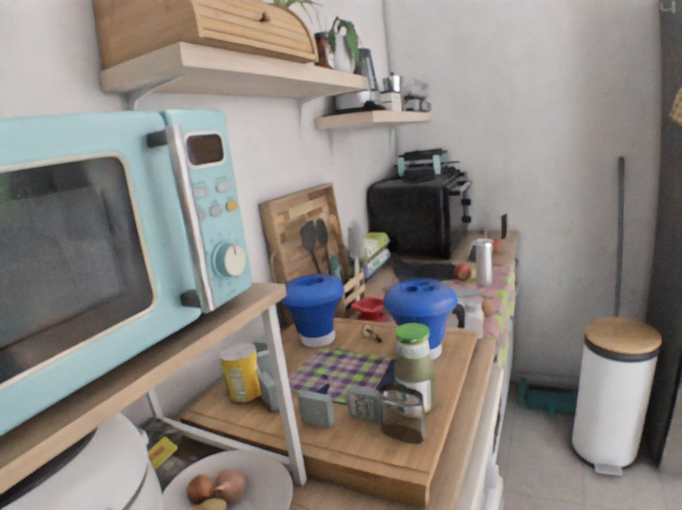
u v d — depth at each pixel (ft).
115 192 1.219
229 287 1.693
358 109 4.677
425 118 6.368
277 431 2.430
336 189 5.285
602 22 5.374
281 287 1.948
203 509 1.970
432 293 2.861
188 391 3.100
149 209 1.326
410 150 7.258
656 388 5.332
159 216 1.364
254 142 3.766
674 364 4.666
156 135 1.276
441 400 2.541
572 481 5.201
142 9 2.086
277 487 2.074
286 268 3.952
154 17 2.067
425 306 2.766
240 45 2.315
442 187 5.504
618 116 5.669
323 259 4.801
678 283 4.714
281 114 4.139
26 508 1.108
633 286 6.249
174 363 1.371
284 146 4.207
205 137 1.530
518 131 6.384
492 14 6.011
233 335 3.573
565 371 7.158
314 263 4.245
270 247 3.922
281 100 4.129
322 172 4.943
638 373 4.749
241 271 1.665
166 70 2.106
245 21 2.341
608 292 6.457
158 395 2.839
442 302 2.791
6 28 1.828
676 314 4.733
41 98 2.045
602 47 5.482
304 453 2.224
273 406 2.603
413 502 1.982
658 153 5.558
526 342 7.338
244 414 2.624
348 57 3.943
